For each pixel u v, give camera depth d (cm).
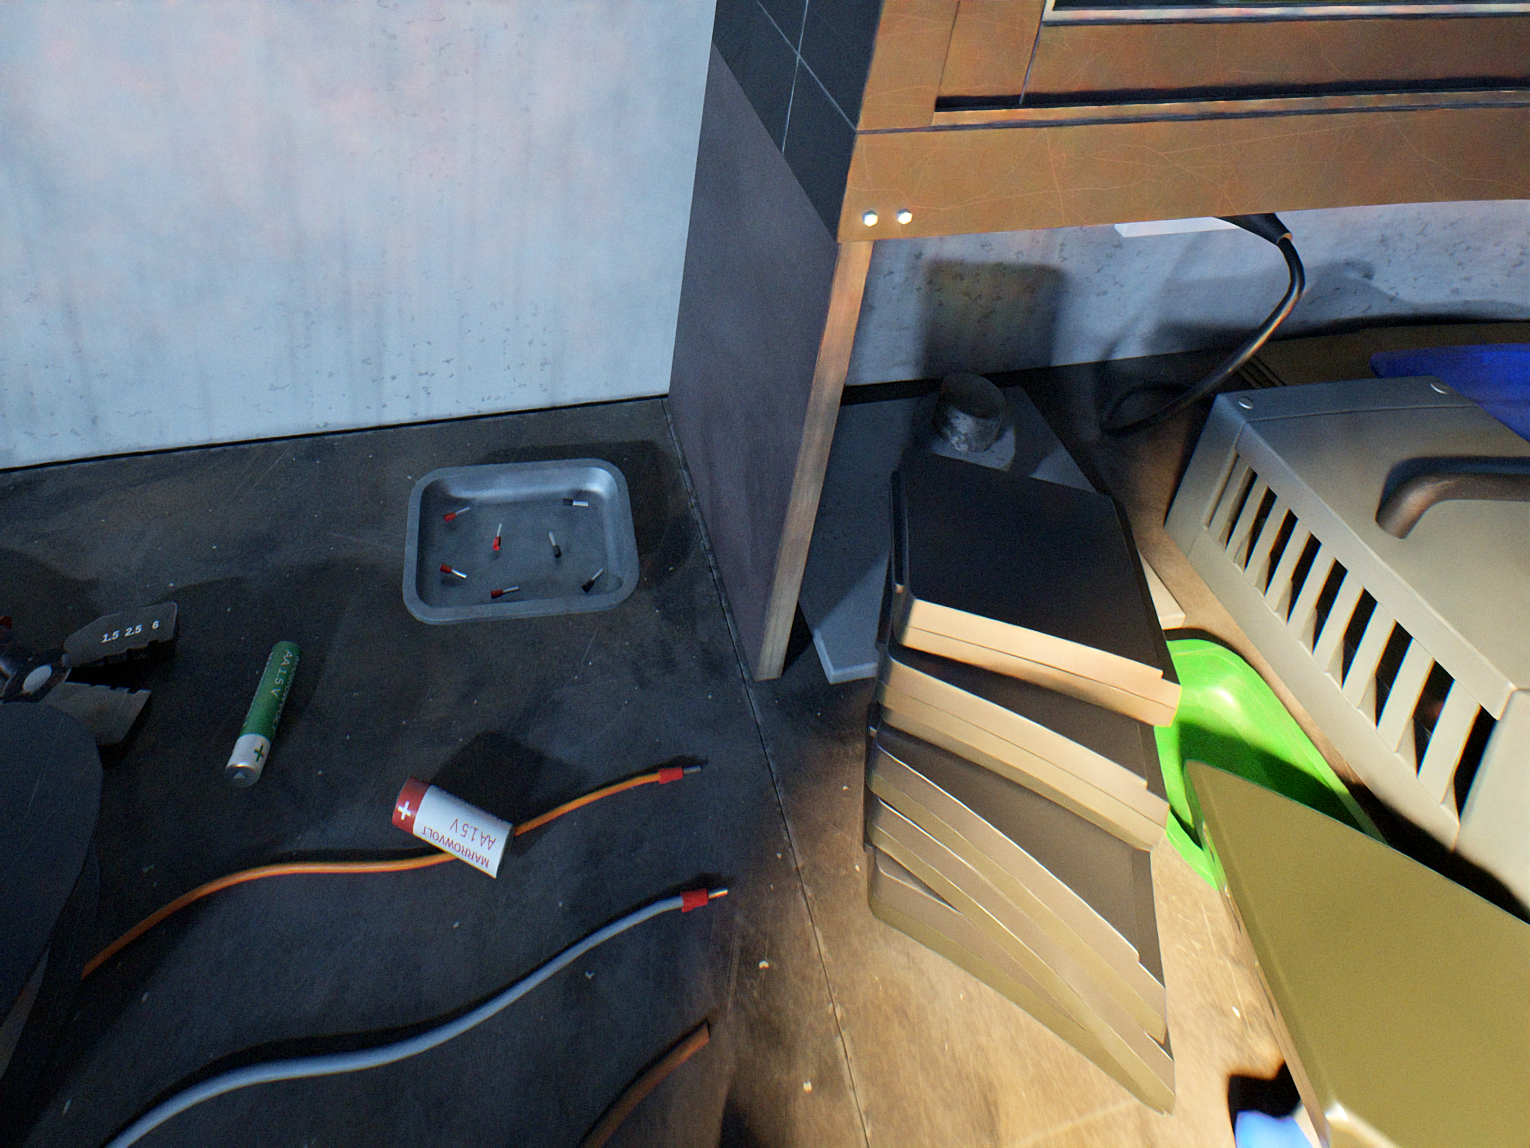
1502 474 48.5
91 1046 39.6
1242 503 56.1
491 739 46.4
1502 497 47.8
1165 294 71.1
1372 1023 39.9
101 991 40.4
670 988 40.3
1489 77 43.6
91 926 41.3
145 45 49.5
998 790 39.0
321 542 54.5
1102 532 39.8
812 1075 39.4
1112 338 71.8
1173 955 43.8
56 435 57.9
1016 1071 40.5
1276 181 42.5
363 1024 39.4
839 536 56.4
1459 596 46.2
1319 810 48.2
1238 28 39.4
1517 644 45.0
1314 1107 39.1
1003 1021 41.3
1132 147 39.9
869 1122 39.0
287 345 58.8
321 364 59.9
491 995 39.9
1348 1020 39.8
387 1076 38.7
